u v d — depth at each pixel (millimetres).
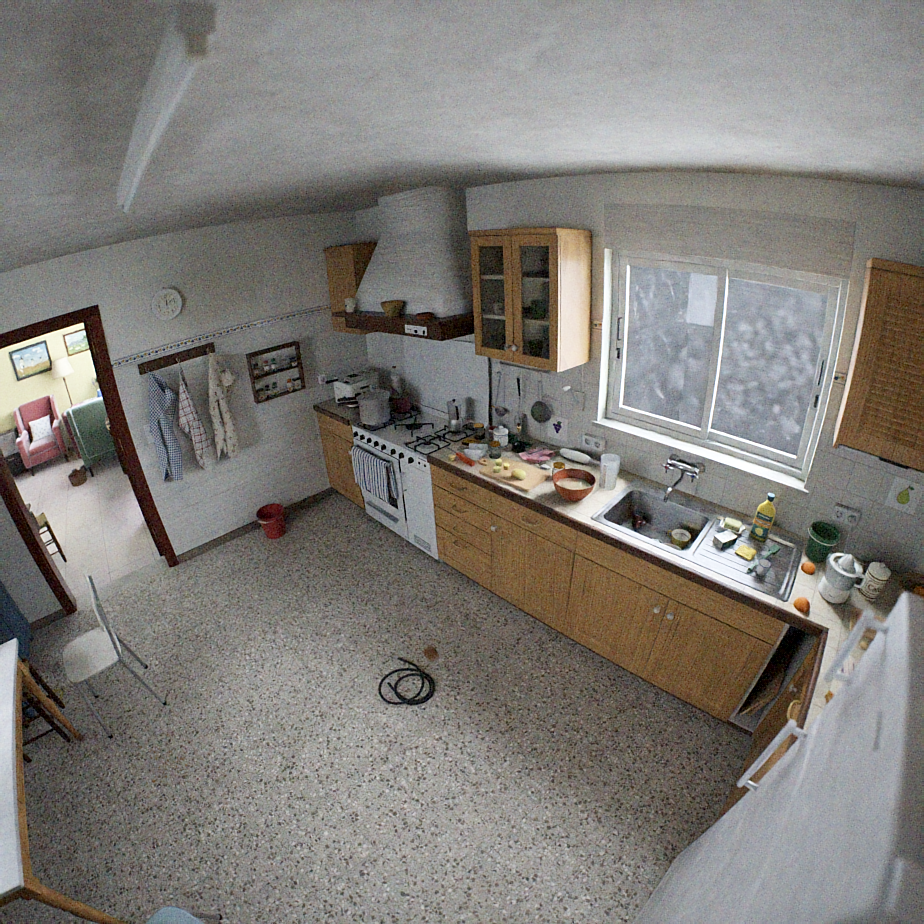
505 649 2471
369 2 421
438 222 2486
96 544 3435
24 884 648
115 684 2097
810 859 366
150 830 1358
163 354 2721
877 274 992
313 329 3525
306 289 3365
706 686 1765
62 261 2013
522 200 2284
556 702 2105
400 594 2941
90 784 1489
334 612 2792
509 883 1279
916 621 482
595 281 2176
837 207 1189
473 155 1555
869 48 346
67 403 5588
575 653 2394
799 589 1454
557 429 2724
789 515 1780
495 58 640
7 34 248
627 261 2090
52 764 1527
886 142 660
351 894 1241
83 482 4599
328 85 712
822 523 1614
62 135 567
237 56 507
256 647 2493
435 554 3146
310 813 1567
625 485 2308
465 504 2670
